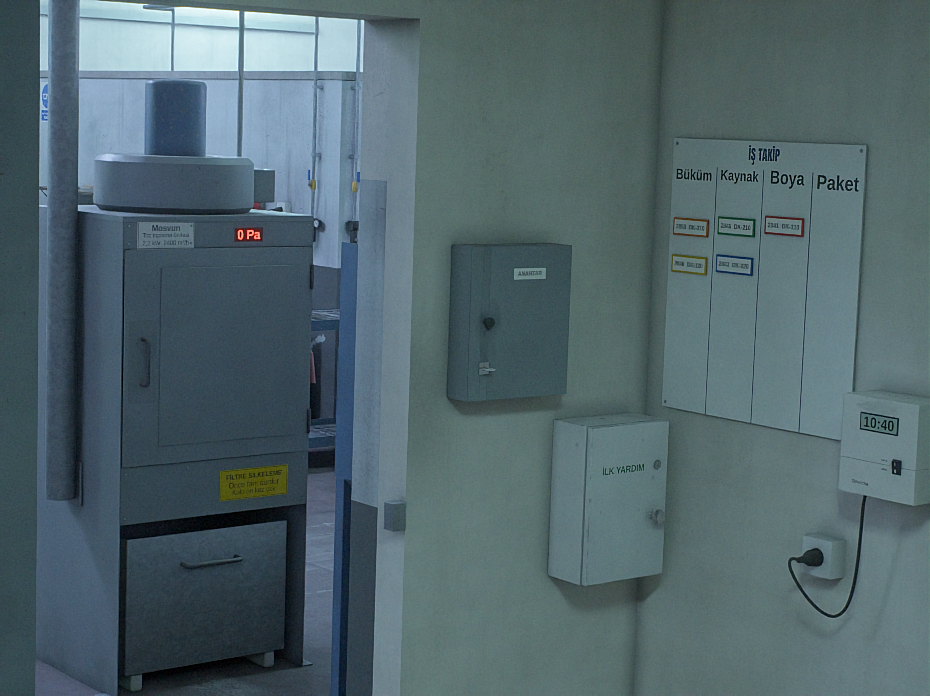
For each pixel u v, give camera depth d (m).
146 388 5.919
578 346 4.331
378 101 4.078
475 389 4.056
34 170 3.338
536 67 4.161
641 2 4.334
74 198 5.982
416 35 3.963
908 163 3.857
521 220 4.183
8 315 3.335
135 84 12.405
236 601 6.272
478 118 4.076
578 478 4.249
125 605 6.017
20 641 3.422
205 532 6.167
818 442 4.077
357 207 10.751
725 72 4.238
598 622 4.468
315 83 10.710
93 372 6.006
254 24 17.329
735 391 4.248
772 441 4.180
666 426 4.349
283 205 11.026
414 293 4.021
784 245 4.115
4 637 3.399
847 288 3.985
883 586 3.958
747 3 4.177
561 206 4.252
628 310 4.416
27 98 3.314
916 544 3.886
